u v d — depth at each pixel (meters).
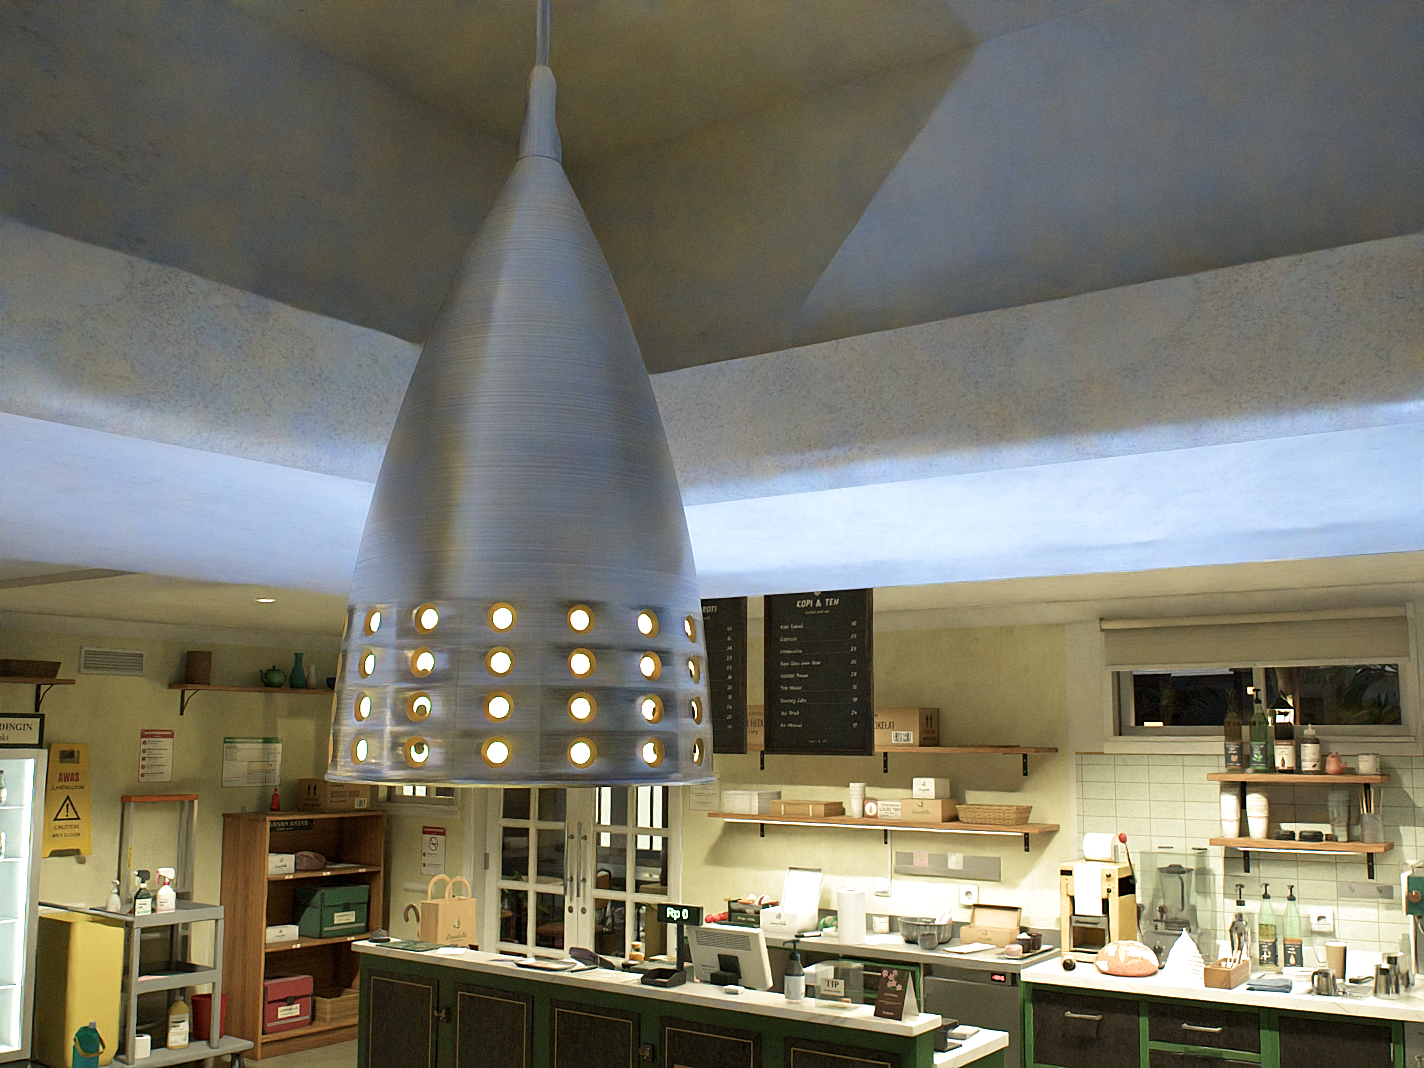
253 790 8.126
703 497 1.324
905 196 1.382
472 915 5.471
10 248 0.938
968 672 6.371
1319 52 1.151
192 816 7.664
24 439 1.261
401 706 0.566
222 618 7.293
